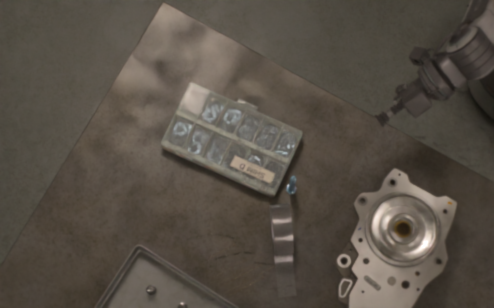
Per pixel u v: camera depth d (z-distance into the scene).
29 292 2.024
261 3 2.997
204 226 2.048
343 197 2.060
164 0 2.998
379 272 1.961
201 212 2.054
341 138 2.082
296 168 2.070
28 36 2.977
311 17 2.990
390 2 2.999
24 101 2.942
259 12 2.992
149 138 2.080
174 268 2.009
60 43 2.973
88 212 2.053
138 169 2.069
